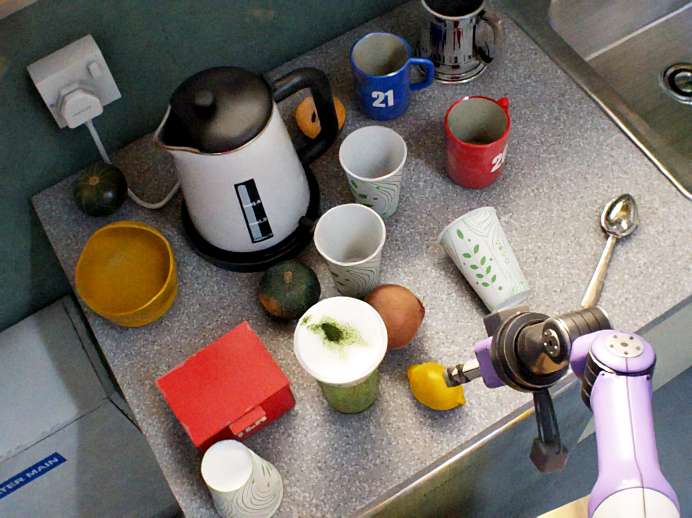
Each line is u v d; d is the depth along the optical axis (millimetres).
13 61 955
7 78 969
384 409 968
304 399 980
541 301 1015
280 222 1014
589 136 1120
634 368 579
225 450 850
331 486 931
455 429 951
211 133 888
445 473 1019
